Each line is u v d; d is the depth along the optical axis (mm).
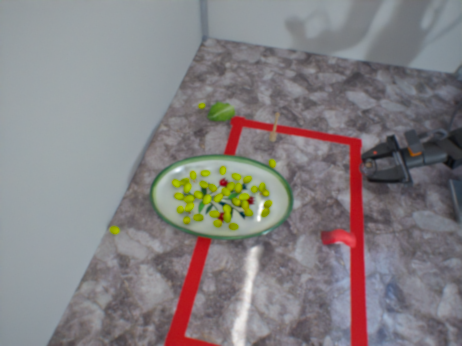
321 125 877
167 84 859
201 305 579
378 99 954
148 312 569
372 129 874
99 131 562
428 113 921
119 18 555
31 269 456
